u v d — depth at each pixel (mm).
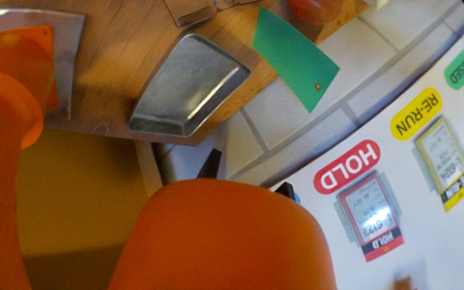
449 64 135
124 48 188
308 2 163
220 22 215
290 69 217
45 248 232
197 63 265
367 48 271
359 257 245
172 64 246
